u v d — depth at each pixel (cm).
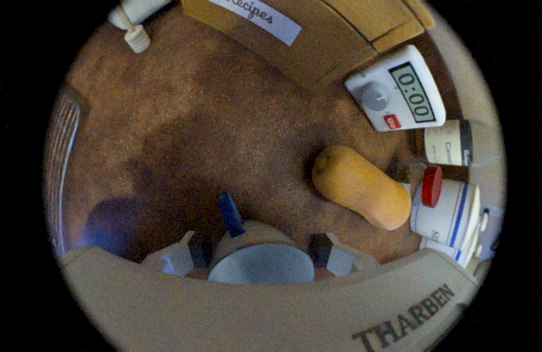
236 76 11.6
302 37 7.6
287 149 13.7
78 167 7.4
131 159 9.8
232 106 11.9
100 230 8.9
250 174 13.0
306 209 15.0
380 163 17.6
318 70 9.8
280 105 13.0
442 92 12.4
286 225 14.6
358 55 6.5
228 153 12.3
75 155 7.0
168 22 8.3
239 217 10.5
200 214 12.2
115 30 5.7
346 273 7.1
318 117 14.2
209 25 9.7
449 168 22.6
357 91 13.6
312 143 14.3
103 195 9.0
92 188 8.4
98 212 8.8
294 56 9.8
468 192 11.4
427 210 18.3
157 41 8.5
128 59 7.8
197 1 6.5
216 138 11.9
